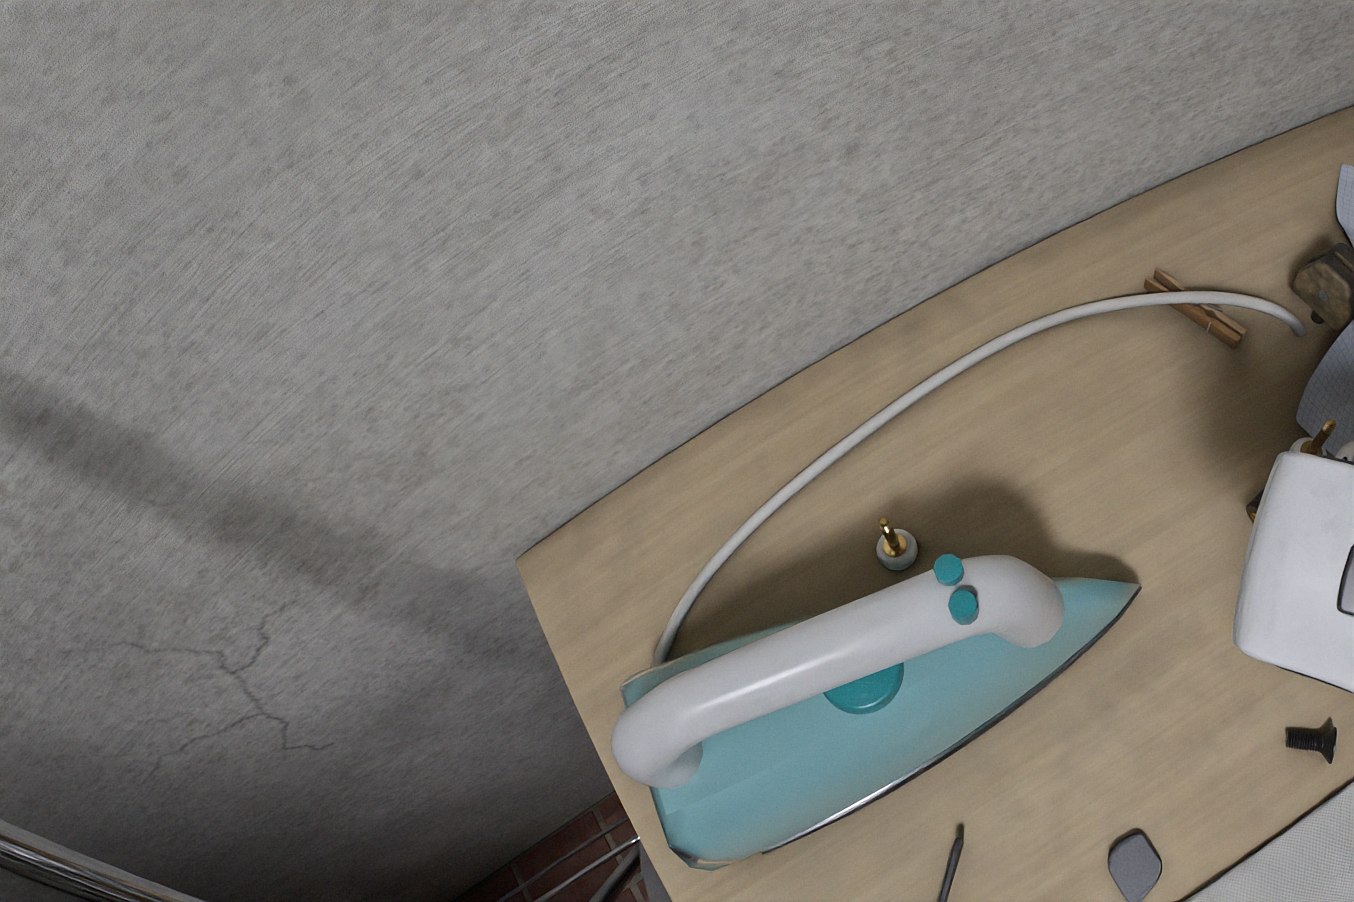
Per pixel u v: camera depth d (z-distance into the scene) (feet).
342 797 1.975
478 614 1.742
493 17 0.702
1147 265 1.726
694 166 1.098
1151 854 1.481
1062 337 1.691
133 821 1.344
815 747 1.292
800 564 1.603
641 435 1.596
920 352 1.686
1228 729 1.541
